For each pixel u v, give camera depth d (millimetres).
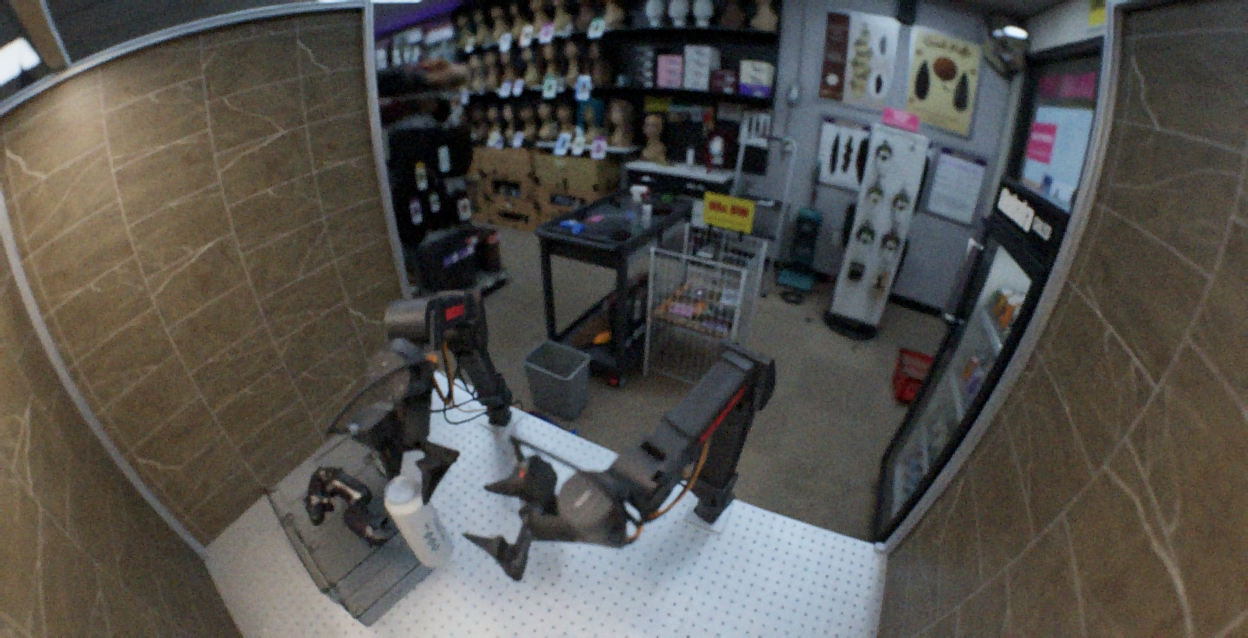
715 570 748
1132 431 192
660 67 3049
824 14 2444
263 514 717
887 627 569
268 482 775
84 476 225
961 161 2485
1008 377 463
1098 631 137
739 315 2020
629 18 3160
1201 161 99
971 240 1118
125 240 363
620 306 1998
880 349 2746
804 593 692
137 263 400
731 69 3041
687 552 785
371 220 928
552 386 2006
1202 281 116
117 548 227
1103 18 677
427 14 3882
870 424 2119
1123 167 227
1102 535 189
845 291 2743
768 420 2159
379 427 451
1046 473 321
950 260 2904
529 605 672
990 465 468
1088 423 267
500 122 4103
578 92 3468
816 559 755
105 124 247
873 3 2213
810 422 2144
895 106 2570
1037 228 725
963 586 403
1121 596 131
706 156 3297
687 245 2586
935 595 467
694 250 3698
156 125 354
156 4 760
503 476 928
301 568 636
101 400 346
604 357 2351
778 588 707
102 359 347
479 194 4529
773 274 3704
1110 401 236
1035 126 1737
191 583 410
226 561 580
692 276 3585
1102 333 270
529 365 2000
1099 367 267
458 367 822
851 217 2503
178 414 531
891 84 2487
